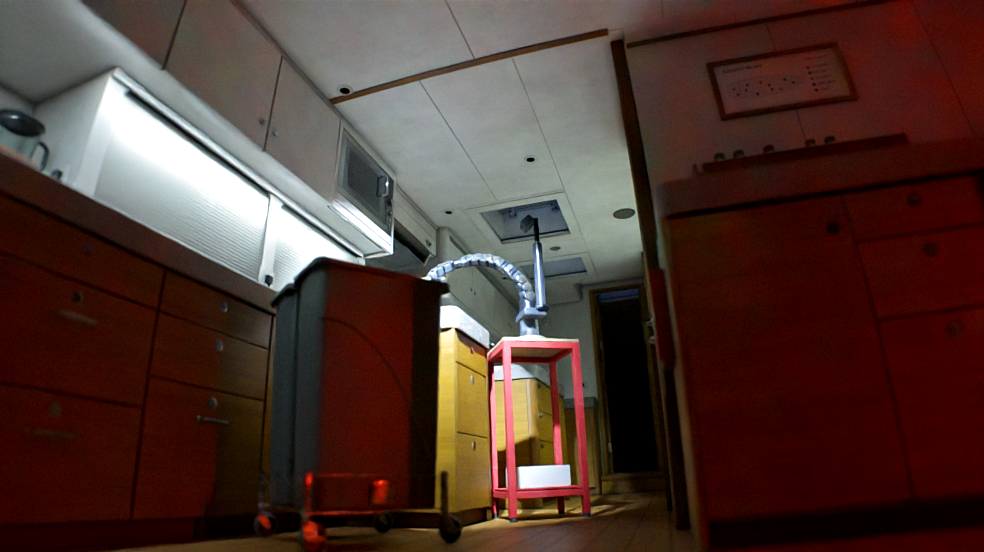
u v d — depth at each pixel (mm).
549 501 3750
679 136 2117
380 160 3193
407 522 2197
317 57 2400
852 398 1139
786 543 1136
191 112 1908
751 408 1204
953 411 1060
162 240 1601
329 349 1599
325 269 1665
